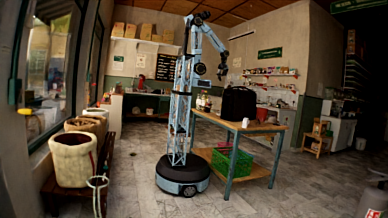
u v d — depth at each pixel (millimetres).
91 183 1195
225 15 4963
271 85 4248
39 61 7615
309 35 3197
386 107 6103
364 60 4032
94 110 2485
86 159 1149
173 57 5468
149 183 1872
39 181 1020
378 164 2650
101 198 1152
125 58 4917
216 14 4974
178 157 1945
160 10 4961
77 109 2491
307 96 3373
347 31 3971
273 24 4164
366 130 4566
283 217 1419
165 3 4478
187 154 2128
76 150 1075
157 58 5271
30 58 7345
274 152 3388
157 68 5325
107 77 4790
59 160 1036
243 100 1901
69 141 1249
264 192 1887
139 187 1756
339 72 3903
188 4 4463
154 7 4773
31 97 2138
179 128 1706
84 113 2223
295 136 3489
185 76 1873
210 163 2174
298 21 3428
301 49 3401
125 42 4842
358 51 3862
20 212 652
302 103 3375
